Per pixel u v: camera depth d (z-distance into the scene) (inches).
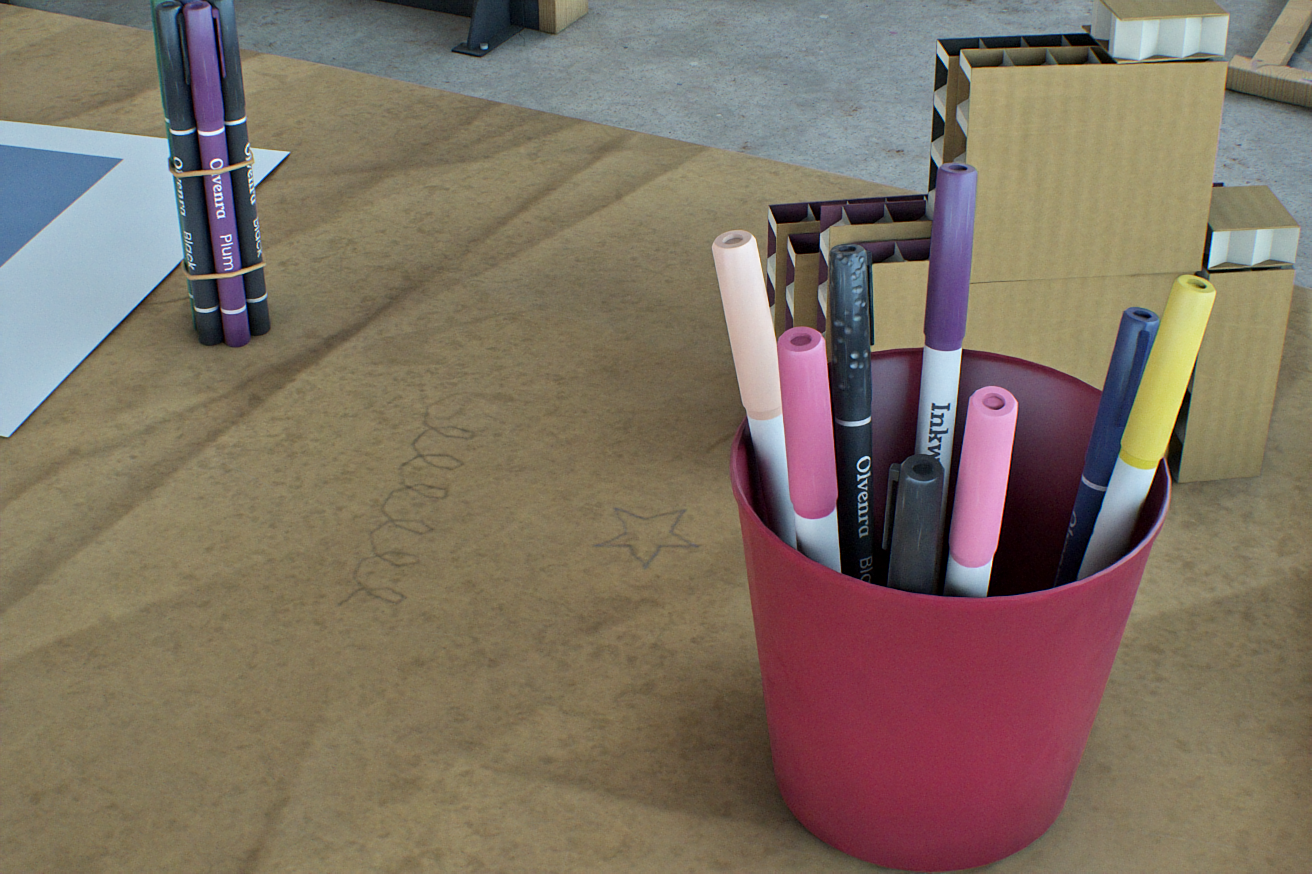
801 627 22.55
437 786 25.80
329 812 25.40
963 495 20.47
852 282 24.12
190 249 33.98
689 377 33.93
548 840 24.97
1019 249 28.63
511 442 32.39
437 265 37.29
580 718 26.88
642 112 126.66
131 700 27.21
